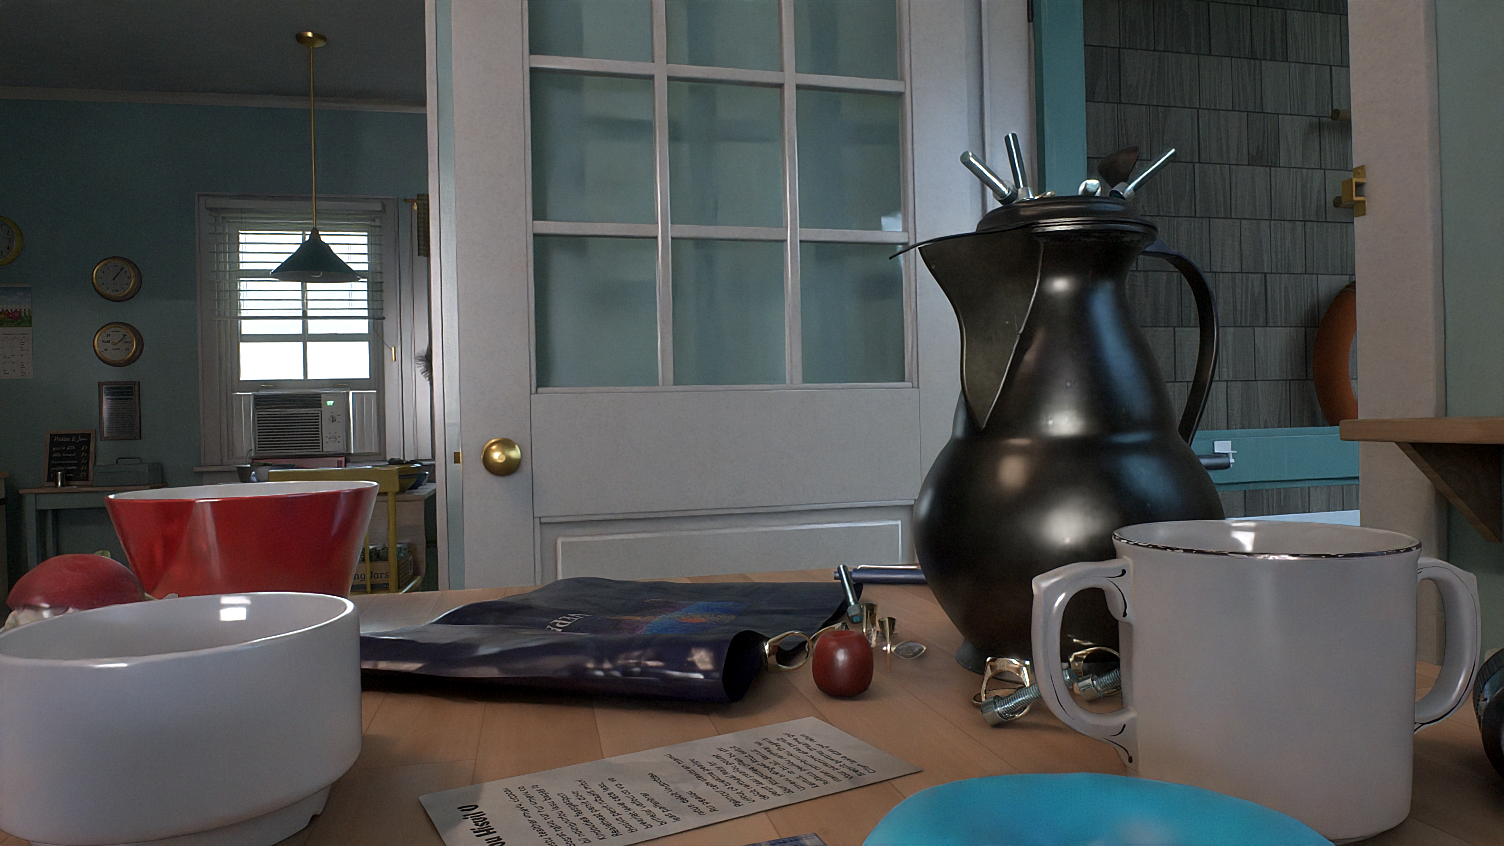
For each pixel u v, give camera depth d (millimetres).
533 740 344
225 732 239
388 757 328
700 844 256
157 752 231
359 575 3306
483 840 260
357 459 4637
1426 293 852
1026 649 399
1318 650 237
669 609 554
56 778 227
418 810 282
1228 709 245
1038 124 1840
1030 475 386
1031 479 385
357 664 283
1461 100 829
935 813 180
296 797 253
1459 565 844
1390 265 888
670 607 558
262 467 4055
